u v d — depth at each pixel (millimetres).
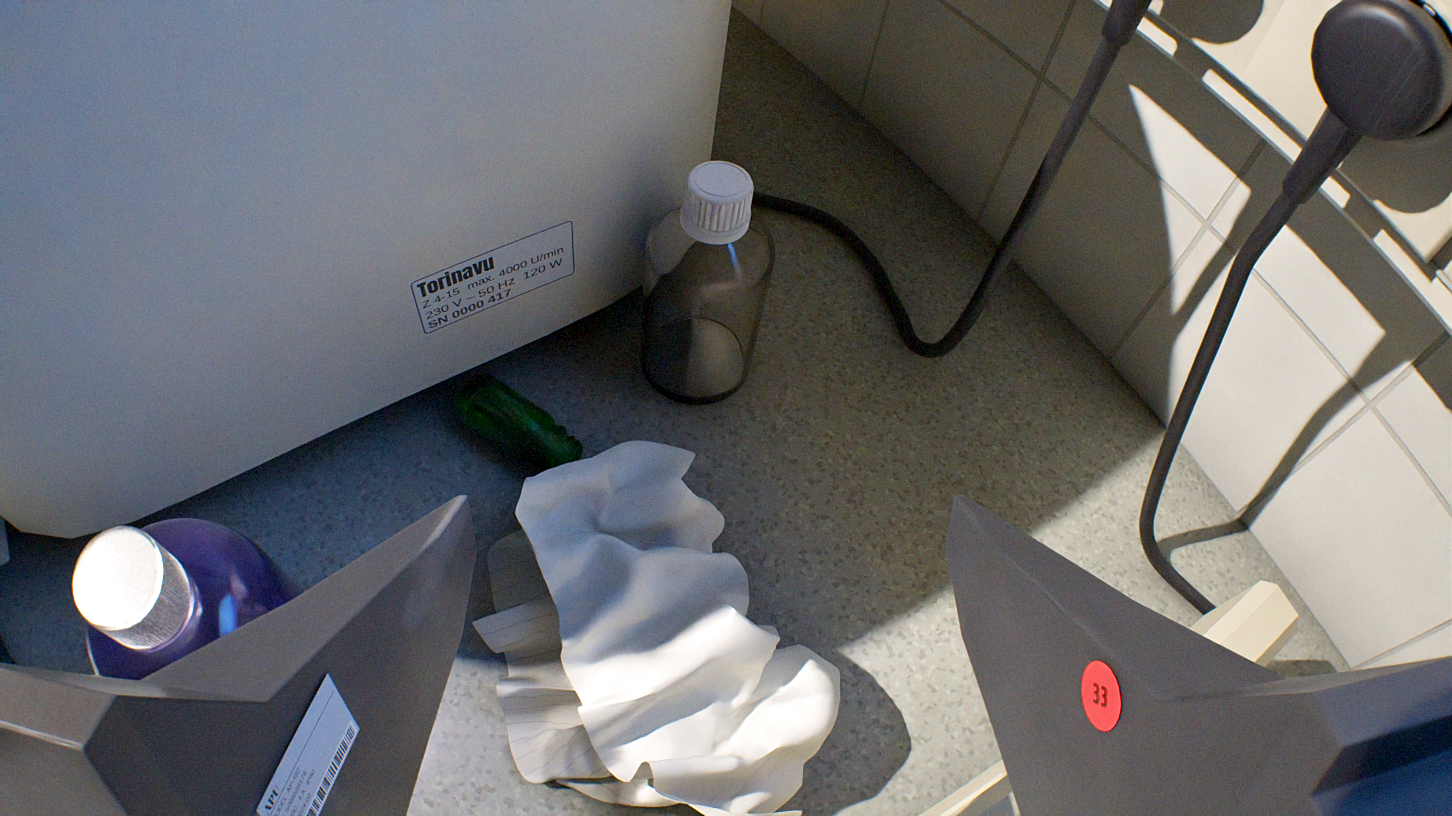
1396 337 241
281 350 250
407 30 188
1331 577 305
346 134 202
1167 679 74
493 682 279
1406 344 238
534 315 315
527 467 325
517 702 266
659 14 236
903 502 334
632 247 322
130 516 262
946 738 283
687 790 228
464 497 122
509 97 226
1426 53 130
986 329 387
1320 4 165
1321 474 294
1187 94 280
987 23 350
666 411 345
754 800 240
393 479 315
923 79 406
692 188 266
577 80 236
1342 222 244
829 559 317
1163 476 288
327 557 295
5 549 254
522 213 268
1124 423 367
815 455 341
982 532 111
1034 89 347
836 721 284
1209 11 197
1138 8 201
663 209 319
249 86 172
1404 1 136
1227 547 337
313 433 291
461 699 274
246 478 307
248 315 230
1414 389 241
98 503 248
